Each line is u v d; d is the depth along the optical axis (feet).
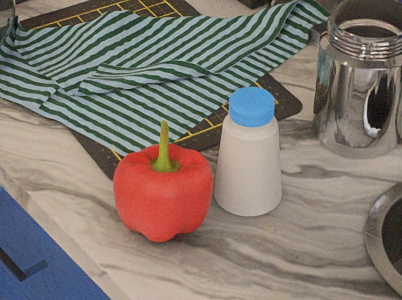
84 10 3.680
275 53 3.474
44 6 3.717
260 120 2.656
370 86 2.835
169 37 3.528
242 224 2.807
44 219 2.885
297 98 3.260
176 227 2.656
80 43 3.432
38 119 3.180
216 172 2.851
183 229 2.706
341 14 2.955
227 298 2.590
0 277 3.745
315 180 2.955
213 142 3.079
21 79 3.334
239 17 3.604
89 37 3.435
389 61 2.806
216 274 2.656
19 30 3.484
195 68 3.309
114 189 2.696
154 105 3.220
